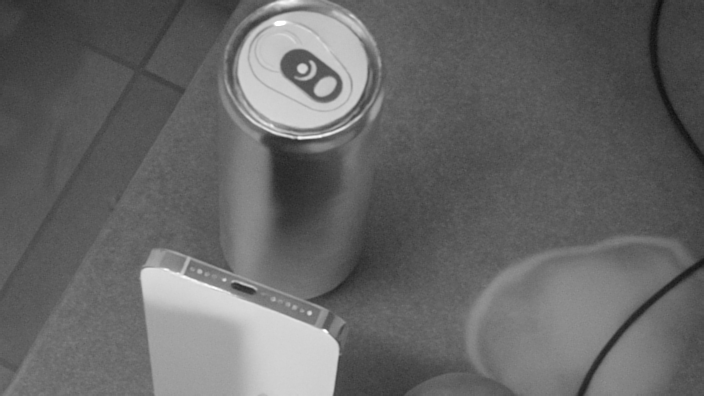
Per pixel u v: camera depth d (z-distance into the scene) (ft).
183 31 6.150
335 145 2.222
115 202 5.698
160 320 2.295
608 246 2.686
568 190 2.712
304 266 2.523
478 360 2.628
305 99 2.223
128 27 6.152
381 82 2.238
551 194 2.710
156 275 2.170
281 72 2.231
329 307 2.652
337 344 2.150
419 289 2.662
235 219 2.473
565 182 2.716
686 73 2.772
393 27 2.789
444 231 2.690
